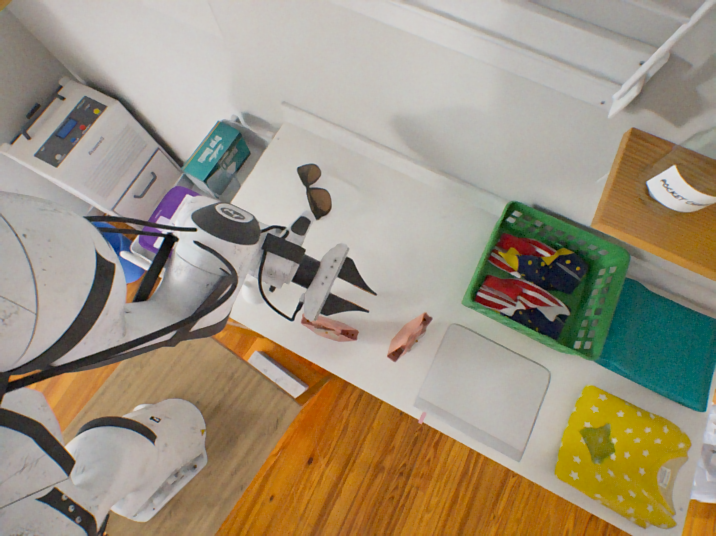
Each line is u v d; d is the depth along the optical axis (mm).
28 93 1277
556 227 734
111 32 941
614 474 658
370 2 489
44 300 183
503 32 440
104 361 293
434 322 762
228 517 857
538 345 748
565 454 667
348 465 1496
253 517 1446
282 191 845
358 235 815
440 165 777
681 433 674
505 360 740
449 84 570
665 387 690
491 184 751
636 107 461
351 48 600
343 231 818
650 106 452
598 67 424
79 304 205
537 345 748
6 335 170
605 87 441
